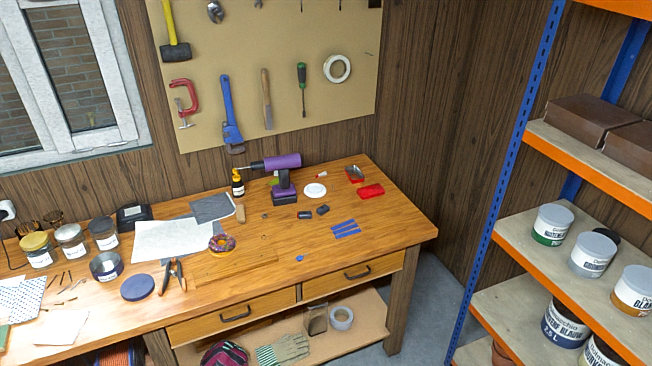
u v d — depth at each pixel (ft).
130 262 5.152
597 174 3.808
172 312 4.565
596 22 4.841
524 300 6.094
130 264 5.126
